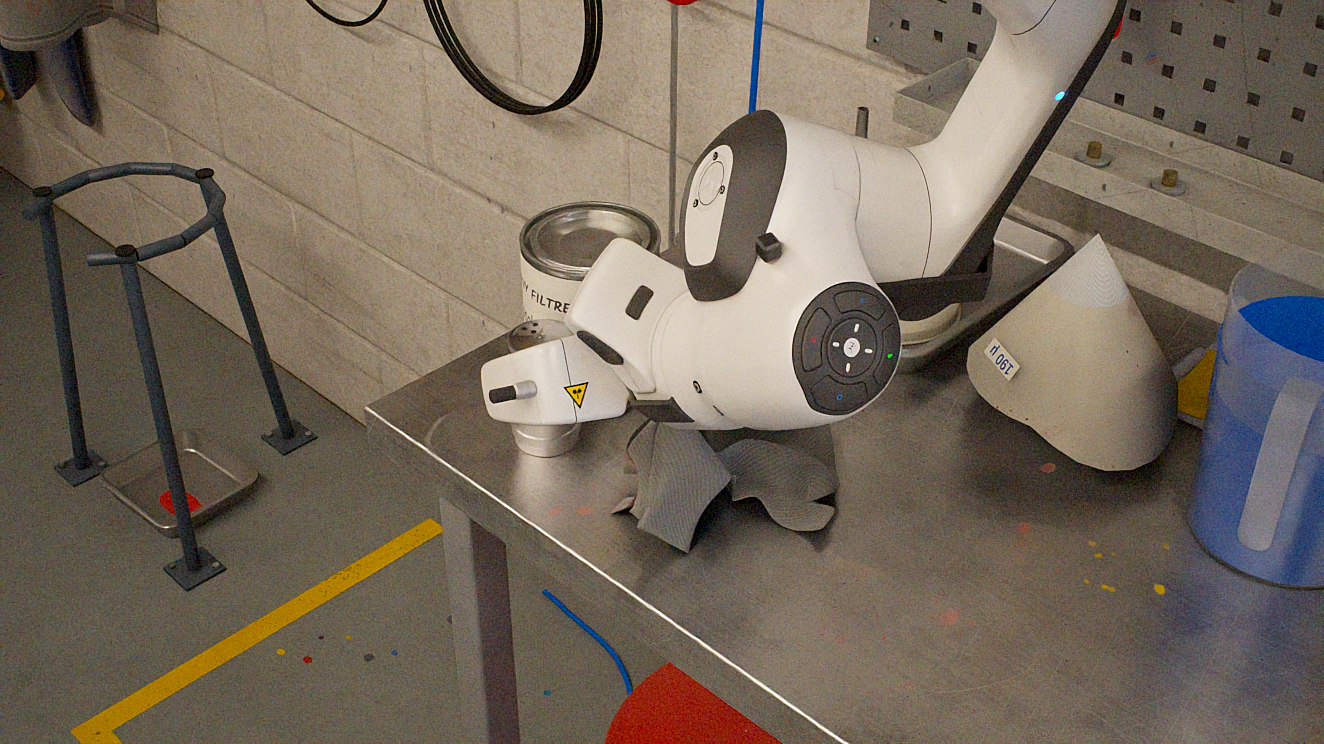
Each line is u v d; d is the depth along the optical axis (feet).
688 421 2.968
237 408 8.891
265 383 8.363
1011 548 3.549
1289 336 3.554
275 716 6.972
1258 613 3.380
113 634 7.389
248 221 8.713
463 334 7.523
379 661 7.257
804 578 3.461
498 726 4.678
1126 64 4.208
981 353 3.844
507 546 7.929
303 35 7.423
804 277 2.629
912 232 2.836
